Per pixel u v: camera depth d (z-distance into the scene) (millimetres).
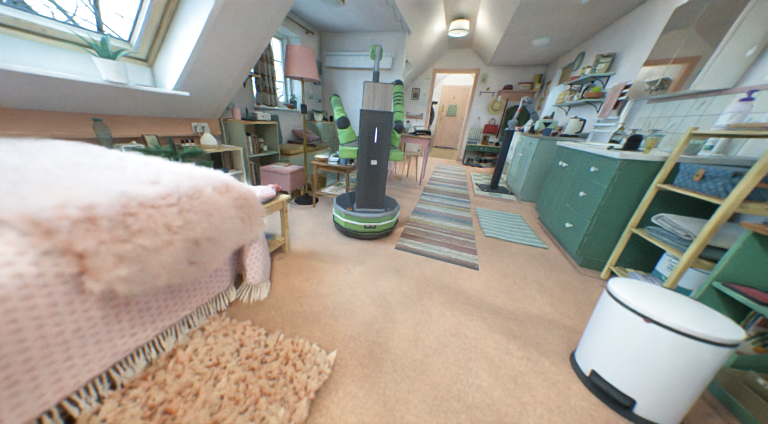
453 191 3576
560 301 1521
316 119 3978
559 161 2452
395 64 3793
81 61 1644
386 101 1678
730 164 1512
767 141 1480
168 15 1699
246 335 1084
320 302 1327
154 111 2029
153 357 946
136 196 840
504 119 5669
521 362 1119
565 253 2090
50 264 682
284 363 994
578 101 3034
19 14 1437
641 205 1607
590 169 1860
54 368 744
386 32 3705
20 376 699
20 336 675
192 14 1664
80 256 707
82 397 803
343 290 1426
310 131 4051
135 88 1666
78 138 1789
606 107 2607
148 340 923
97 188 833
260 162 3234
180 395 908
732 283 1129
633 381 970
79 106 1702
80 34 1589
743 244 1095
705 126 1774
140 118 1994
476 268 1746
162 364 968
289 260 1663
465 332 1228
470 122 5982
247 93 2894
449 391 972
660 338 897
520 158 3733
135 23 1719
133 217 815
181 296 992
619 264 1826
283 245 1730
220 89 2218
